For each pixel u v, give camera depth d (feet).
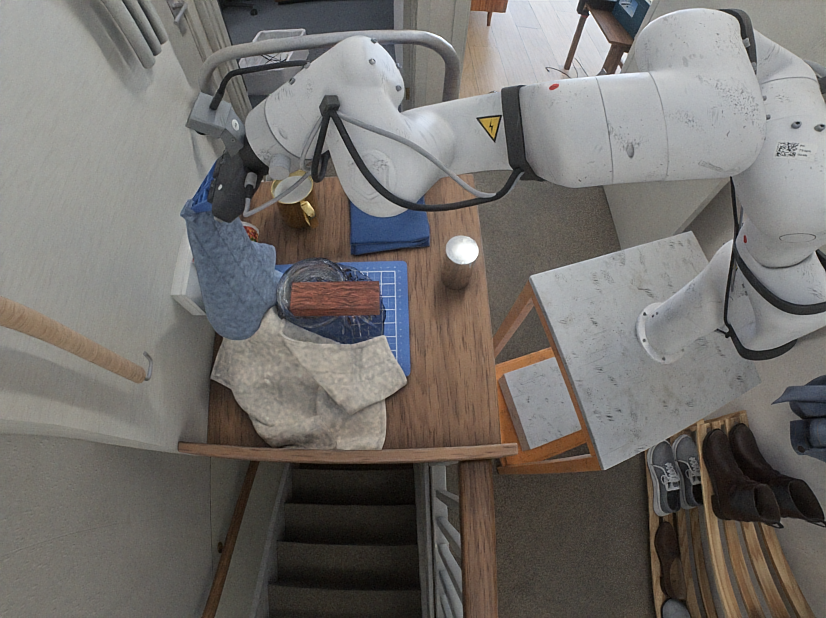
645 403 2.358
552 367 4.714
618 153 0.860
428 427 2.321
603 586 4.391
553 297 2.615
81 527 2.438
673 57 0.809
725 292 1.709
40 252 1.031
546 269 6.110
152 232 1.763
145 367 1.675
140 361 1.636
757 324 1.408
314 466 9.311
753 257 1.343
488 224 6.376
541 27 8.644
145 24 1.327
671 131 0.785
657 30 0.854
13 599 2.035
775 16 2.859
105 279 1.391
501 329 3.533
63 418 1.095
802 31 2.680
